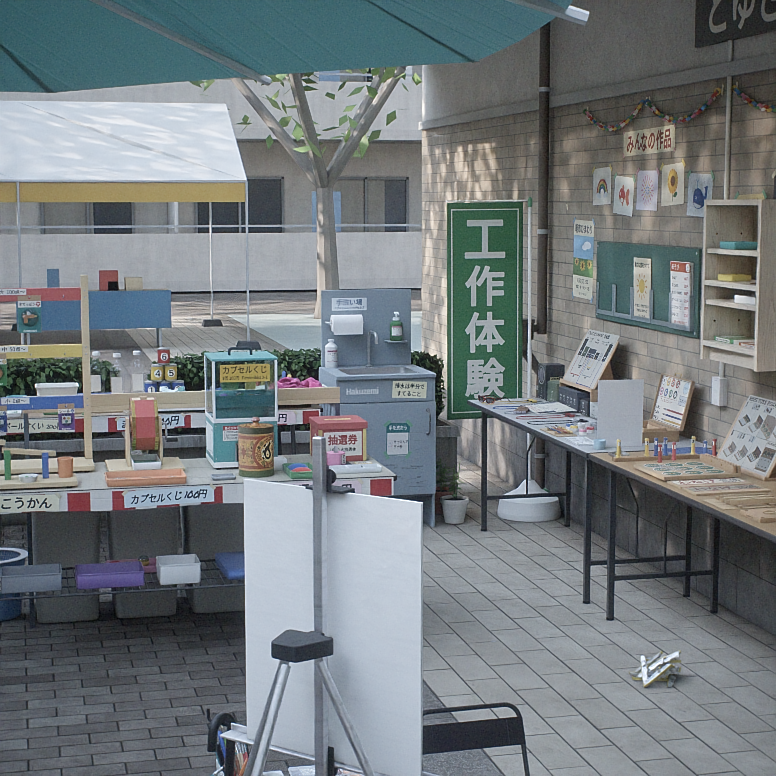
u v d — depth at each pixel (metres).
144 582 6.053
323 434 6.303
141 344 18.980
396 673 2.834
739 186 6.452
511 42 0.986
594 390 7.612
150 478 5.807
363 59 1.174
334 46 1.169
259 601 3.010
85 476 6.004
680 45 6.986
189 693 5.543
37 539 6.393
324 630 2.884
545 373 8.233
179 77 1.343
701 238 6.825
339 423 6.308
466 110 10.307
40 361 8.655
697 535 6.955
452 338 8.440
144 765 4.838
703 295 6.317
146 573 6.199
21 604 6.593
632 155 7.554
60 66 1.386
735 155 6.479
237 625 6.430
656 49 7.247
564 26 8.439
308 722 2.970
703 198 6.790
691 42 6.873
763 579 6.345
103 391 8.514
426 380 8.235
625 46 7.611
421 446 8.252
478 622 6.471
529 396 8.575
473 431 10.355
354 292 8.558
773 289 5.858
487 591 6.982
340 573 2.886
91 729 5.168
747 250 6.033
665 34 7.142
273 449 6.024
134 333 20.554
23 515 8.430
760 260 5.831
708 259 6.296
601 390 6.663
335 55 1.186
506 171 9.497
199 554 6.567
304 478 5.946
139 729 5.172
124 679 5.706
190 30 1.239
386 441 8.201
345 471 6.054
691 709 5.363
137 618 6.538
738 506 5.361
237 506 6.572
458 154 10.510
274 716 2.781
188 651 6.059
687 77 6.855
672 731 5.141
